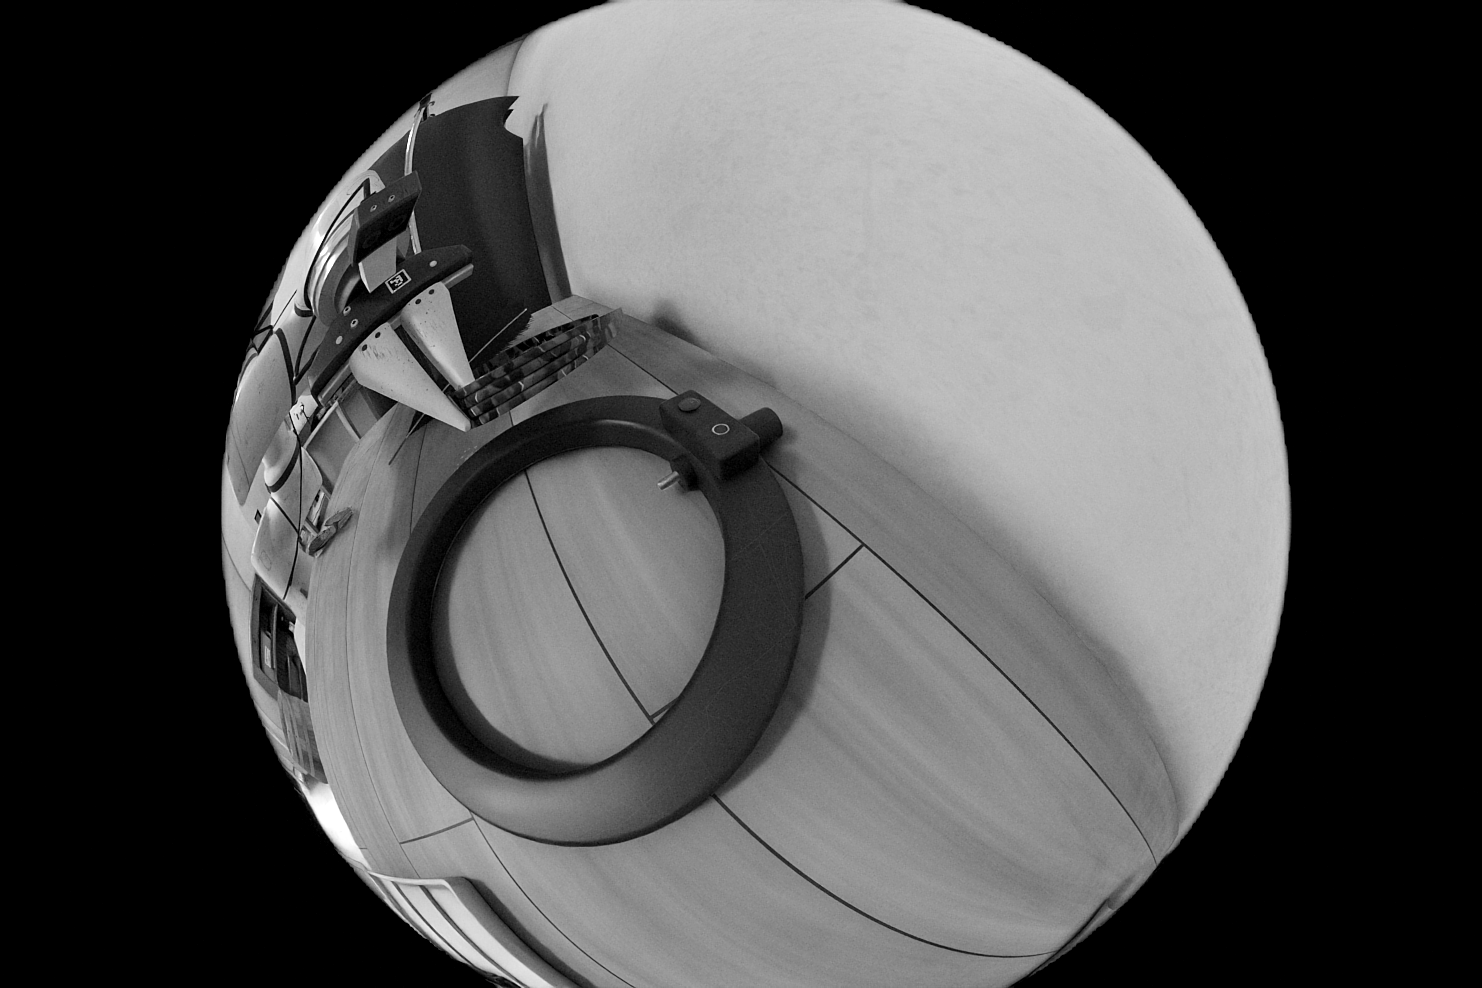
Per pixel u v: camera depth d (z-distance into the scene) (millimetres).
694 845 79
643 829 68
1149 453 67
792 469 192
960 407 157
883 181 97
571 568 152
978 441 159
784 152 114
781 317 224
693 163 159
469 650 119
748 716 95
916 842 74
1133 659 94
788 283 197
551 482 188
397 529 162
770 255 189
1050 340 91
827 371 225
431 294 93
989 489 168
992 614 135
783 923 53
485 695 106
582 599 142
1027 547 160
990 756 93
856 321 178
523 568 151
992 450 153
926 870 63
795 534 137
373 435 279
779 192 143
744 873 72
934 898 50
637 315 411
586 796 72
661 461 196
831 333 200
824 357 218
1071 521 125
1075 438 105
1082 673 106
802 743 107
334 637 87
